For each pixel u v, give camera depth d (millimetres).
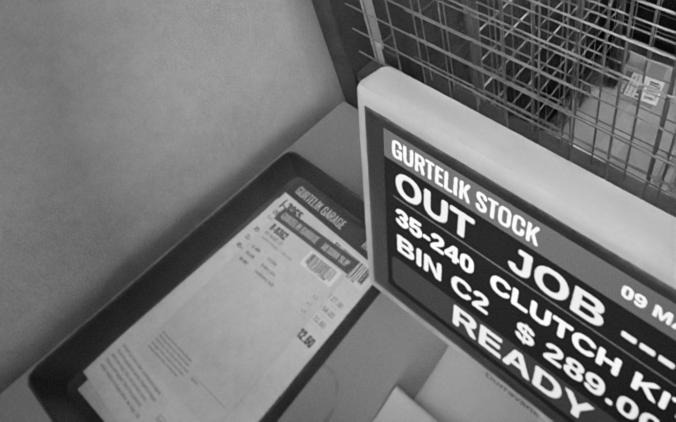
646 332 336
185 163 720
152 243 719
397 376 598
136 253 704
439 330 493
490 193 371
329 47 834
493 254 398
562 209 339
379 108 411
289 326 631
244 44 736
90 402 577
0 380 610
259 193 745
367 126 428
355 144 845
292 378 591
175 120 686
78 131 589
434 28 1133
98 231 648
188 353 609
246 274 679
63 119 572
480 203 382
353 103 909
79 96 578
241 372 594
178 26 646
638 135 1330
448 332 485
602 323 357
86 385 589
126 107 626
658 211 338
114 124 620
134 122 640
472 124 389
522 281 390
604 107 1402
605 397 387
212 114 730
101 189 634
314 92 887
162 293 658
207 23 677
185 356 606
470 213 394
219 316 640
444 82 862
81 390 586
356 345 622
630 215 331
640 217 331
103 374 595
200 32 673
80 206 619
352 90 879
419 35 1094
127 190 662
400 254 479
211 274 680
